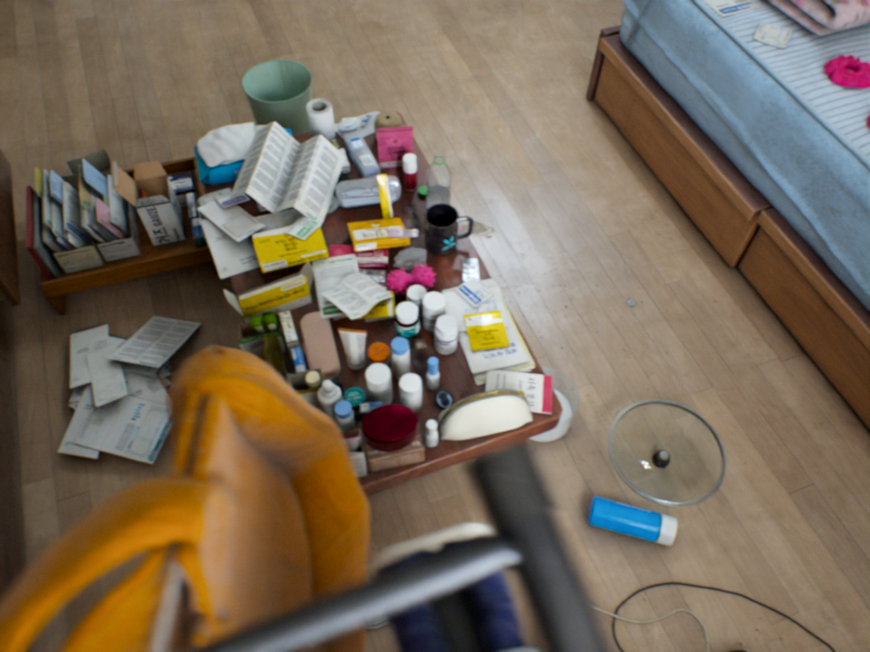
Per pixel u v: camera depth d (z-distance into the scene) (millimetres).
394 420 1336
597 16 2905
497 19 2877
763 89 1817
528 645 1520
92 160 2284
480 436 1444
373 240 1666
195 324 1962
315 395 1423
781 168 1823
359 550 653
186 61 2673
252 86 2293
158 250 2012
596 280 2103
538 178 2348
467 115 2526
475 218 2238
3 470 1632
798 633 1545
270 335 1441
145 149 2389
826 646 1531
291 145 1801
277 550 457
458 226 1680
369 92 2590
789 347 1979
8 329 1959
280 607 450
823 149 1697
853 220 1663
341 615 161
